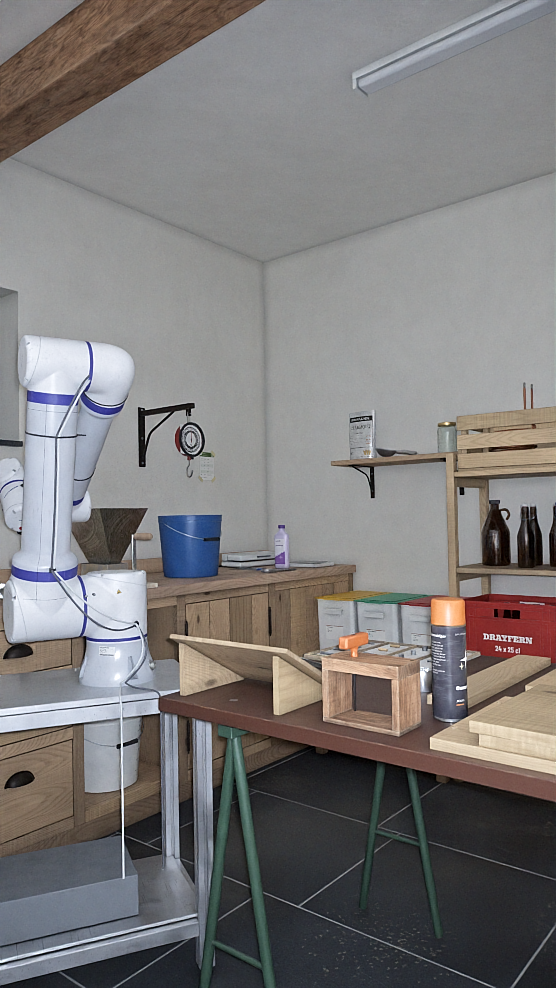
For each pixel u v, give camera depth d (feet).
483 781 3.492
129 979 5.782
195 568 10.235
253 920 6.597
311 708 4.596
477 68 7.927
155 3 6.123
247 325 13.452
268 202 11.197
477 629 9.844
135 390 11.291
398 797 9.415
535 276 10.550
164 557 10.401
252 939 6.300
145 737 9.631
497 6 6.906
